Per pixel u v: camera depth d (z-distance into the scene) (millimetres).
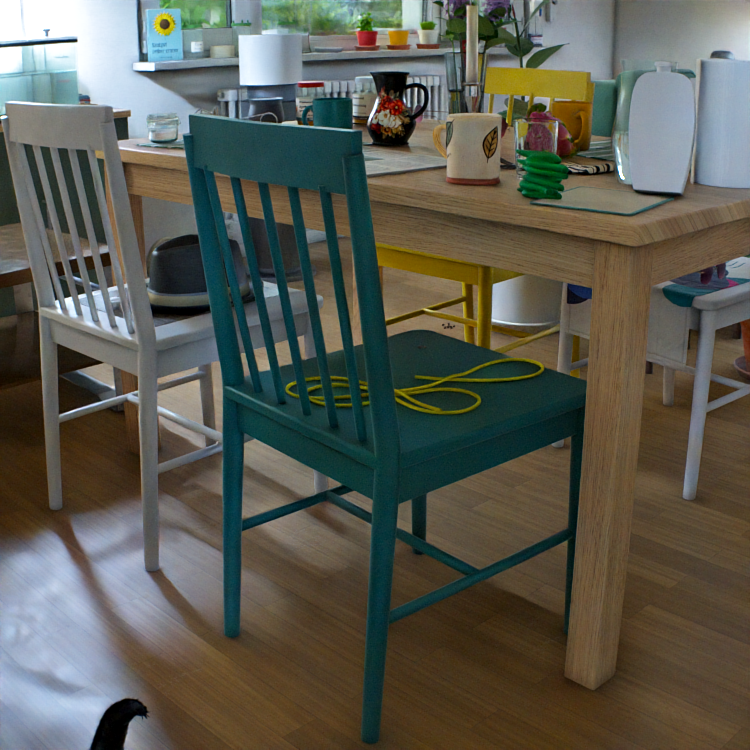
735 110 1573
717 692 1566
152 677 1624
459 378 1618
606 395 1435
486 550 2027
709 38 5578
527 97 5584
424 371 1666
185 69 4048
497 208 1468
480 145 1582
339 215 1772
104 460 2442
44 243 1974
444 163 1805
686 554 1993
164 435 2589
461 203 1514
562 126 1870
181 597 1861
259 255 4048
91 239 1833
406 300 3782
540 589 1884
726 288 2165
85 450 2498
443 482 1430
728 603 1816
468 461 1453
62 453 2480
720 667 1630
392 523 1372
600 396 1443
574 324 2357
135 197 2279
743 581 1887
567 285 2346
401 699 1576
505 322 3376
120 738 1078
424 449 1378
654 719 1509
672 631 1738
